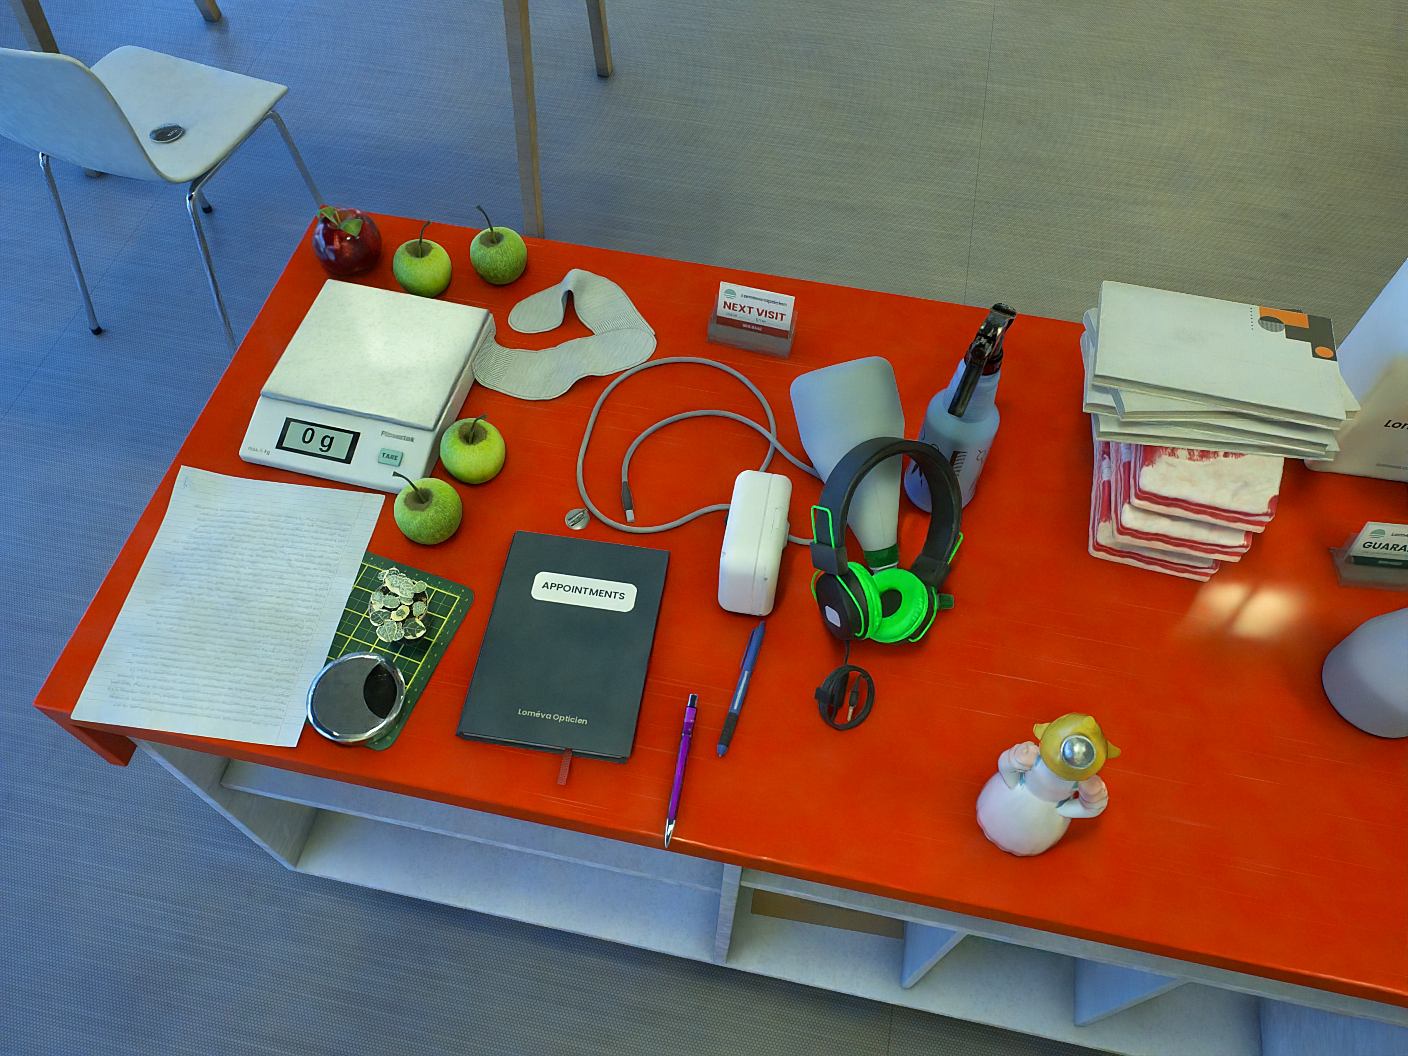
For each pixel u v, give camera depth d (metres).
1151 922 0.889
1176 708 0.991
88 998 1.677
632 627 1.008
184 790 1.856
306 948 1.720
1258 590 1.059
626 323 1.236
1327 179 2.739
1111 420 0.979
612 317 1.241
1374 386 1.025
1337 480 1.131
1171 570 1.061
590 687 0.975
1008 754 0.848
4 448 2.241
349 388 1.128
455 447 1.072
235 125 2.105
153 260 2.538
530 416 1.165
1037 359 1.217
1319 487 1.126
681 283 1.274
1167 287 2.528
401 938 1.730
